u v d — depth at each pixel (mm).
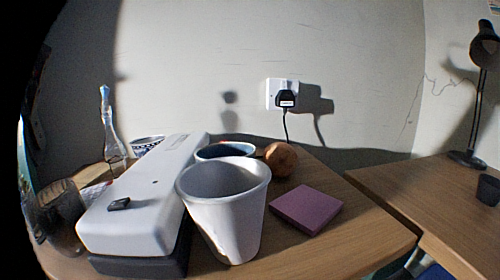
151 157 217
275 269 140
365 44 490
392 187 292
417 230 193
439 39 497
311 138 550
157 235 96
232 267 139
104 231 81
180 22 313
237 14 352
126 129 355
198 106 408
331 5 409
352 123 583
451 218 191
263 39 398
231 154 243
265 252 159
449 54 478
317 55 458
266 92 446
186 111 401
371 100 576
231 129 458
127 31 264
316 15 411
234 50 386
